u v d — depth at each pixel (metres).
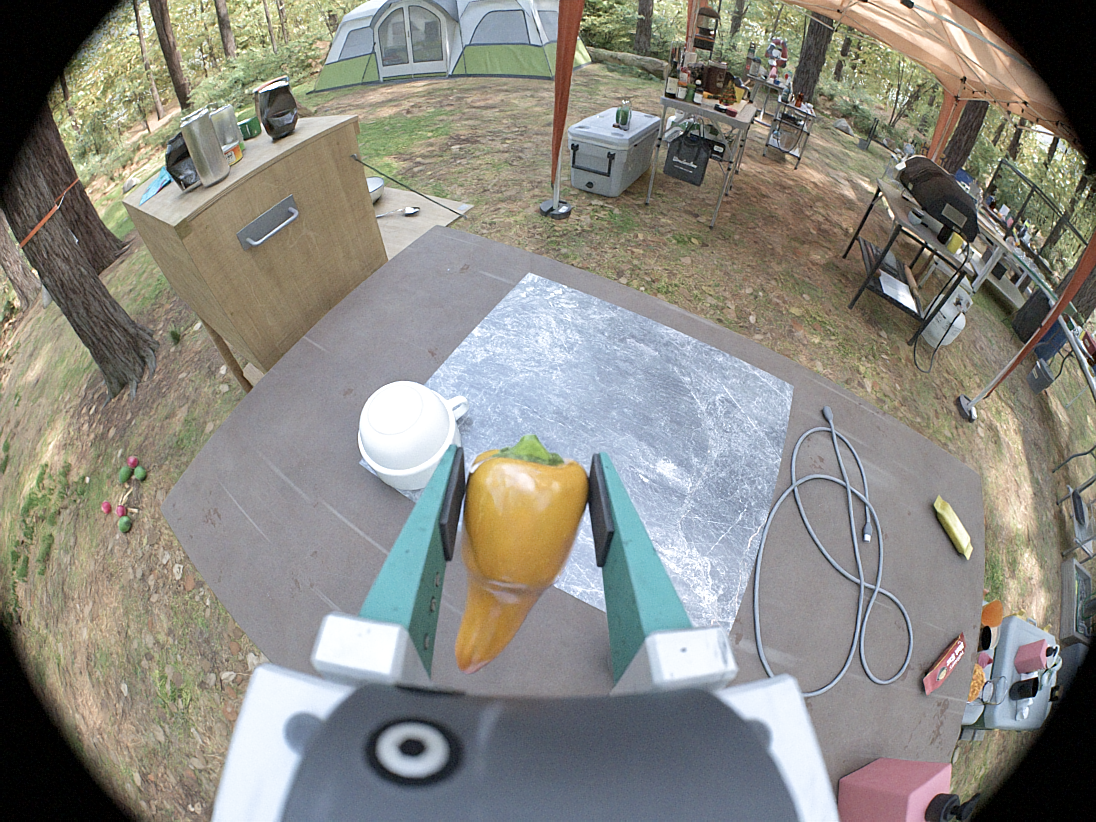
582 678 0.334
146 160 6.226
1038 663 0.345
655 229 2.299
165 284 2.090
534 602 0.120
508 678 0.332
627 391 0.528
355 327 0.586
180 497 0.404
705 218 2.440
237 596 0.345
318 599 0.360
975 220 1.162
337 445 0.469
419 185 2.613
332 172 0.611
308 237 0.642
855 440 0.493
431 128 3.475
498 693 0.322
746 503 0.440
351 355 0.553
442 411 0.428
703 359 0.565
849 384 1.663
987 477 1.343
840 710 0.285
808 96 5.923
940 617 0.325
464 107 3.976
